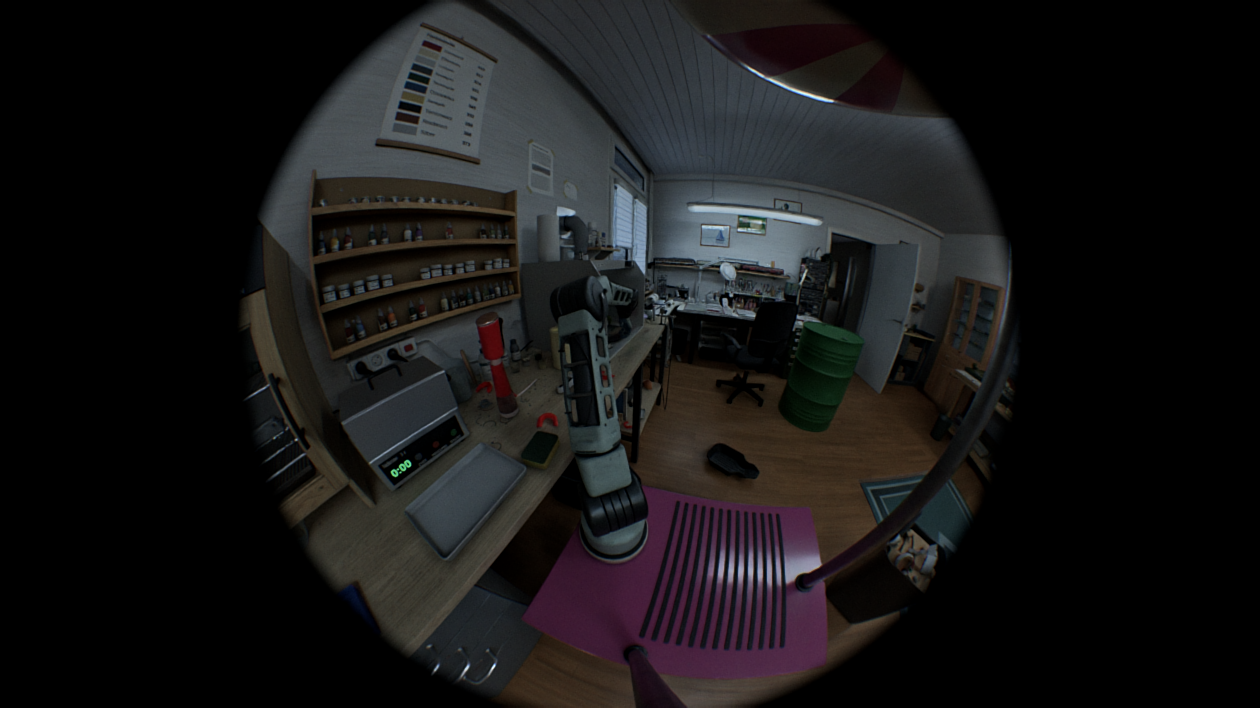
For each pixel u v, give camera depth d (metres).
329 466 0.131
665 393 2.188
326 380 0.261
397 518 0.214
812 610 0.162
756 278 2.810
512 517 0.311
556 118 0.920
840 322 4.256
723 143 1.611
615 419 0.438
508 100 0.602
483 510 0.307
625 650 0.172
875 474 0.877
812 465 1.159
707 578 0.332
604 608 0.272
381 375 0.345
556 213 1.171
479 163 0.624
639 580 0.343
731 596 0.274
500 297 0.871
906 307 1.402
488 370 0.768
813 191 2.024
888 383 1.958
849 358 1.212
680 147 1.830
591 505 0.344
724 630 0.194
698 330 3.381
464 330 0.765
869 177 1.187
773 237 2.531
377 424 0.254
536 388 0.755
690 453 1.440
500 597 0.233
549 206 1.107
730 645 0.154
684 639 0.191
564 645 0.327
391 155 0.309
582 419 0.411
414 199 0.447
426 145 0.401
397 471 0.277
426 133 0.377
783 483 1.084
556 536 0.847
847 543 0.549
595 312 0.455
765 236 2.569
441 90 0.324
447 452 0.423
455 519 0.269
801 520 0.423
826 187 1.875
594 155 1.392
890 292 1.685
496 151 0.681
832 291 4.632
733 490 1.110
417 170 0.417
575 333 0.450
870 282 2.125
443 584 0.145
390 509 0.222
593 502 0.350
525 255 1.027
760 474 1.191
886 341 1.757
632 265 1.292
